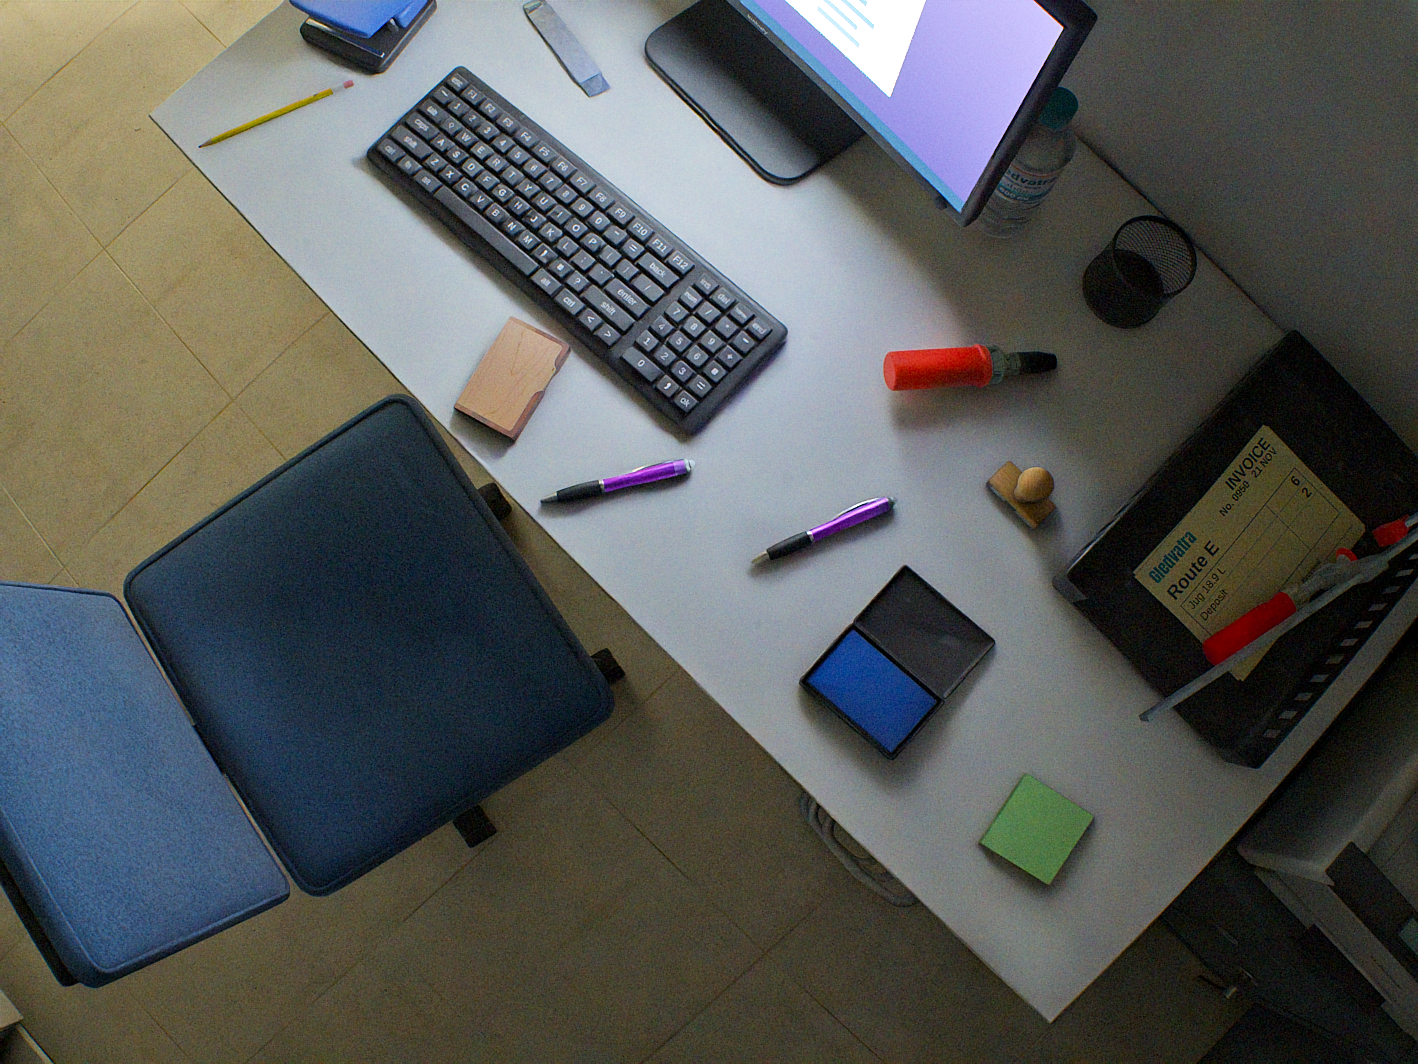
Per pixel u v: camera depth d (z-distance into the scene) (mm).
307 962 1714
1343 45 769
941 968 1719
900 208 1132
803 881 1740
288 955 1716
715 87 1138
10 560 1808
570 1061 1695
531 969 1717
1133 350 1111
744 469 1091
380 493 1351
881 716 1043
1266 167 955
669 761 1767
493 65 1155
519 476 1089
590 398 1101
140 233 1897
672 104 1148
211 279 1883
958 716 1057
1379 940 1004
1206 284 1122
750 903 1735
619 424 1097
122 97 1940
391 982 1711
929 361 1058
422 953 1719
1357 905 990
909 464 1092
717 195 1133
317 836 1299
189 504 1824
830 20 932
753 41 1147
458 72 1133
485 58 1157
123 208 1905
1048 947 1025
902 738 1040
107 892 933
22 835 885
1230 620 1065
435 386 1102
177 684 1333
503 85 1152
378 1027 1700
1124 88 1029
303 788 1301
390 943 1722
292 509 1349
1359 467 1090
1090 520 1085
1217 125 965
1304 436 1095
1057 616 1071
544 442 1094
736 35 1148
